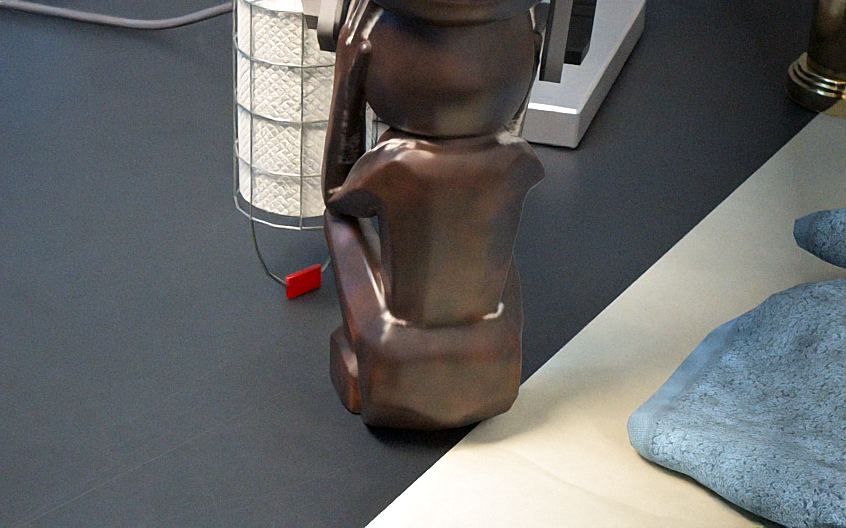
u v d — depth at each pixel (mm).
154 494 614
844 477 574
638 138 850
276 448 637
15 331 707
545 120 838
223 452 635
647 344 693
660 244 761
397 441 640
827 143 842
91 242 769
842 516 565
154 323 711
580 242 764
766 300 684
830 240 695
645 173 819
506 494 612
